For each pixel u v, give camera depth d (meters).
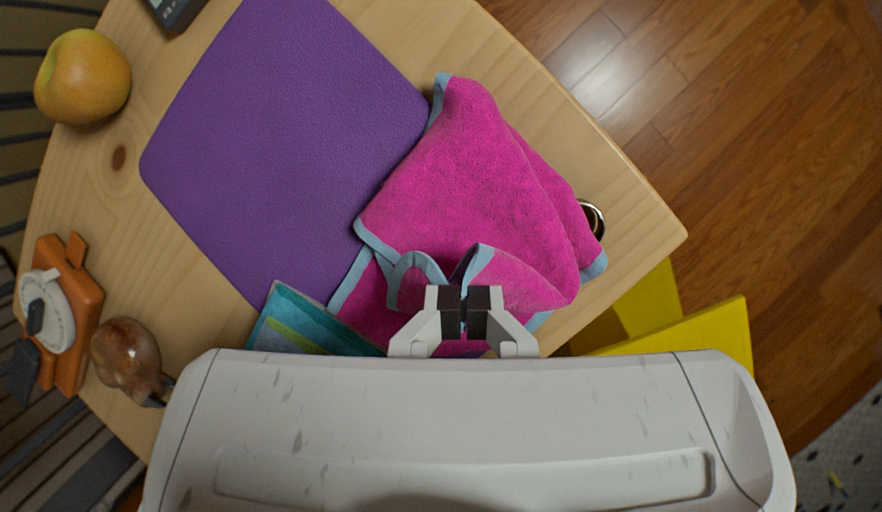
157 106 0.243
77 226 0.283
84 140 0.257
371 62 0.220
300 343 0.254
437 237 0.228
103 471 0.346
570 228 0.216
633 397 0.118
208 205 0.258
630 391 0.120
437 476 0.104
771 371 0.961
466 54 0.217
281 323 0.255
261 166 0.245
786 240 0.850
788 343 0.930
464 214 0.221
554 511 0.094
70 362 0.298
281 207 0.252
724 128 0.795
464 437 0.110
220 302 0.284
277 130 0.237
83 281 0.278
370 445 0.108
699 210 0.858
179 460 0.099
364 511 0.095
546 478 0.102
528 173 0.205
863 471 1.054
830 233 0.827
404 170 0.213
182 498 0.090
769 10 0.695
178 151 0.248
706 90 0.776
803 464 1.057
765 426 0.100
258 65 0.226
